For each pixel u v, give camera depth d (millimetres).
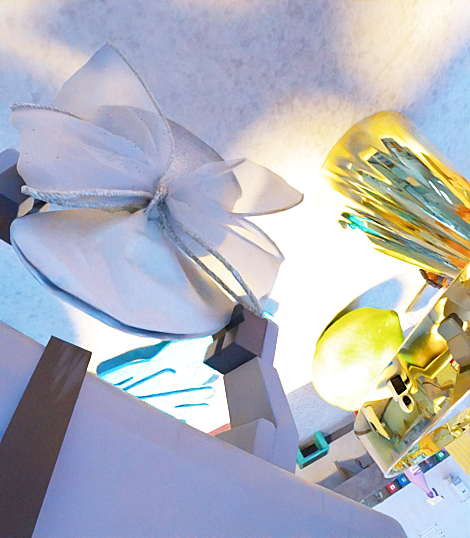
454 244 216
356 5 203
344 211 274
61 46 158
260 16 186
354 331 396
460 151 343
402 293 498
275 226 300
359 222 268
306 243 332
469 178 383
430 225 225
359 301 453
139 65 178
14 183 80
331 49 216
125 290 84
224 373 106
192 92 200
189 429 64
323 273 376
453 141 328
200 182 114
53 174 68
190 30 177
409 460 236
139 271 89
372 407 149
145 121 124
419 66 253
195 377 367
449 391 110
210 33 182
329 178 273
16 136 175
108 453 53
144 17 165
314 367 434
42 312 254
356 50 223
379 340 380
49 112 81
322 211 294
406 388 127
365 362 381
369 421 155
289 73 216
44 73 162
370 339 382
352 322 406
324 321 446
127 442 55
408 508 2923
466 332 105
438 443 262
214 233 90
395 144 246
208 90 203
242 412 96
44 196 64
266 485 65
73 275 75
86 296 75
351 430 3520
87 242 88
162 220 103
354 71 233
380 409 143
